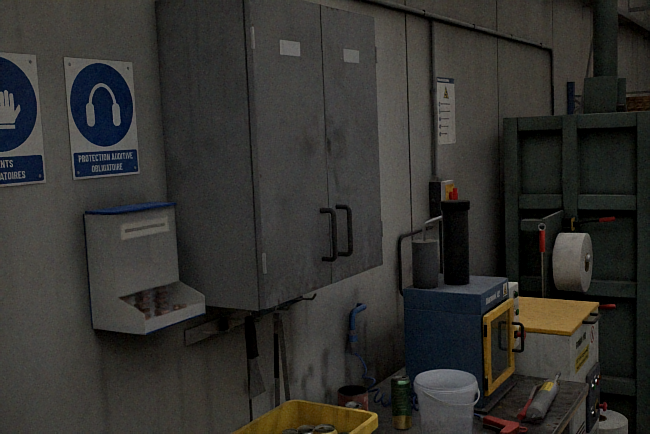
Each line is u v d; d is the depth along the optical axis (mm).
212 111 1795
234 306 1830
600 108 3979
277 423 2177
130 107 1782
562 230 3706
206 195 1834
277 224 1820
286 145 1846
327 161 2015
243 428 2053
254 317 2216
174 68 1838
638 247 3595
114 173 1743
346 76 2093
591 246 3617
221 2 1746
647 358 3632
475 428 2418
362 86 2174
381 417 2544
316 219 1972
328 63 2009
